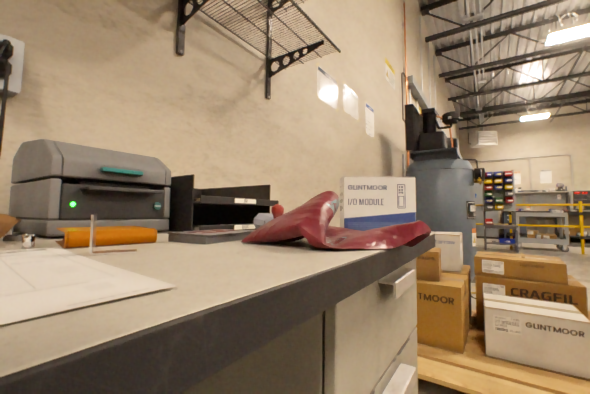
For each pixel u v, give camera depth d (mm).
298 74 1579
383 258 332
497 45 5732
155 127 890
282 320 171
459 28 4305
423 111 2605
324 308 214
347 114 2112
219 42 1114
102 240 348
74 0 721
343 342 317
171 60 941
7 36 584
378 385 409
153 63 889
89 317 117
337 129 1965
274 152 1384
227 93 1143
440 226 2465
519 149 9189
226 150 1131
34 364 82
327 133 1841
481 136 8994
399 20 3530
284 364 338
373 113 2591
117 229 368
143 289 152
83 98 731
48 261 242
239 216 874
